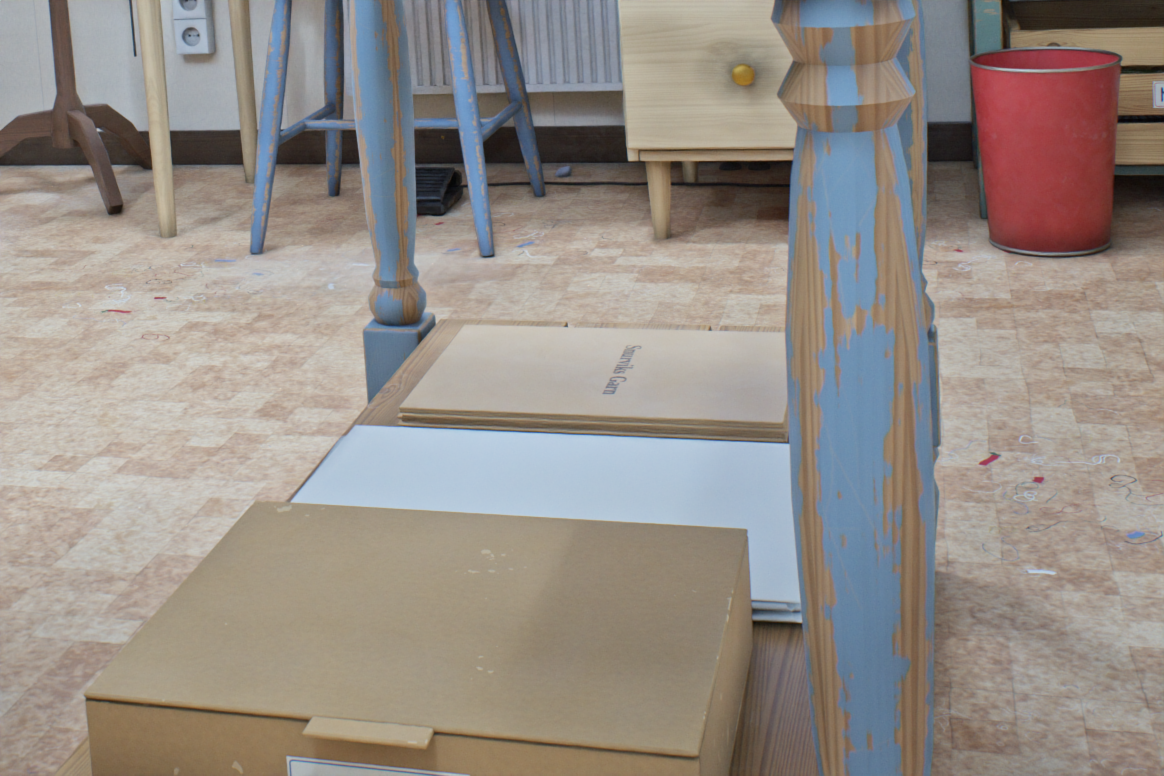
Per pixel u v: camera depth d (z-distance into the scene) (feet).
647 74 8.703
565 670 2.838
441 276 8.569
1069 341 6.989
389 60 5.314
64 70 10.882
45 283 8.966
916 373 2.229
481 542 3.341
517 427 4.488
